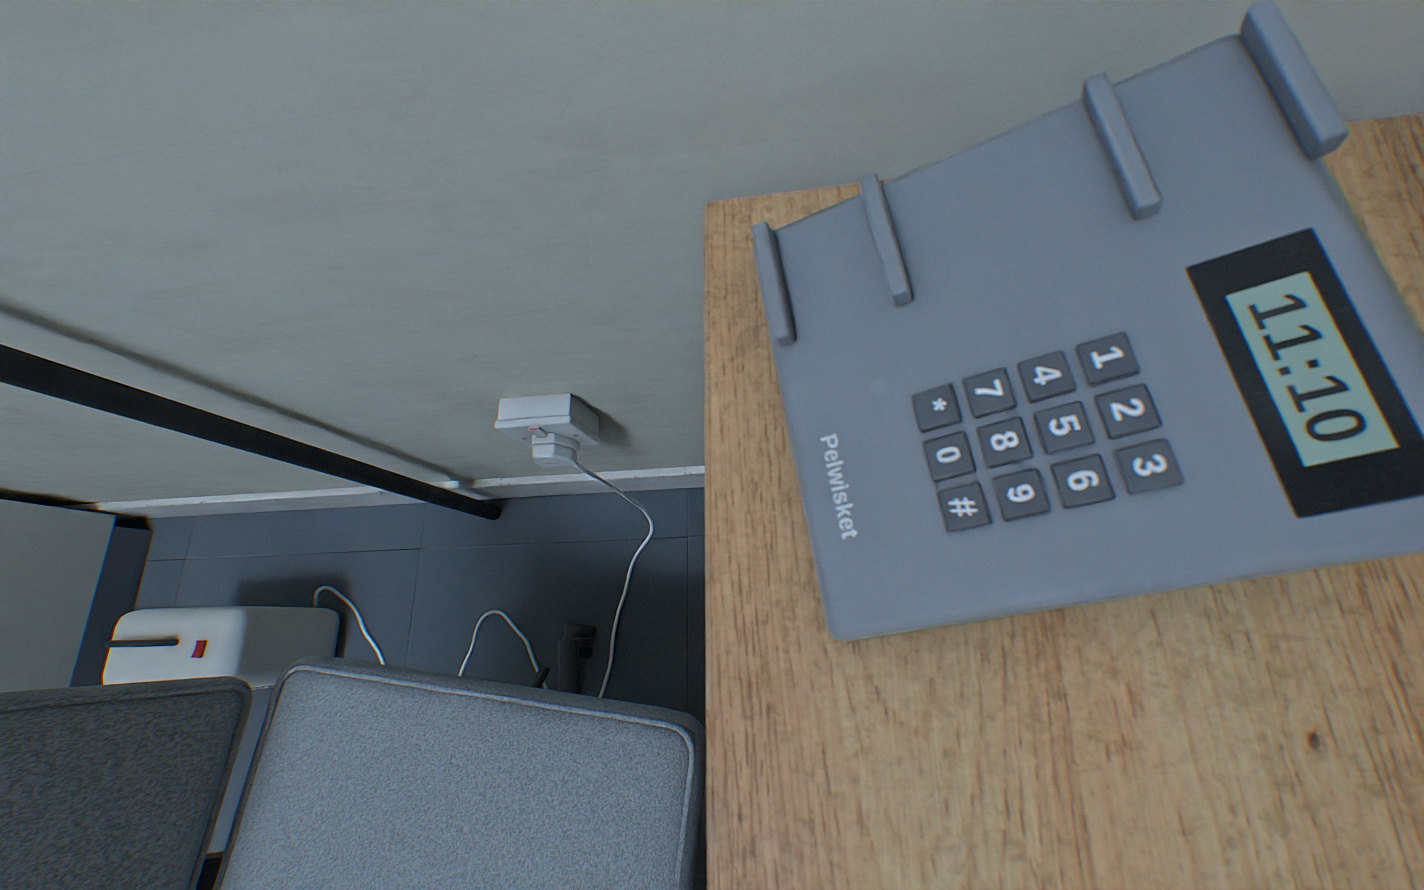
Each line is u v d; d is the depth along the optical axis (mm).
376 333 505
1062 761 227
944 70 274
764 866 233
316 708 570
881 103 291
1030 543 212
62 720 435
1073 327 221
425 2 239
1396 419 178
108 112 285
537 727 533
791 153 321
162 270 410
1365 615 225
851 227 268
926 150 321
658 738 521
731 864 235
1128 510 202
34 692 430
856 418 248
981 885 220
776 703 248
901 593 226
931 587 222
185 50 256
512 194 346
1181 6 248
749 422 284
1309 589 230
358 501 1097
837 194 311
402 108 287
